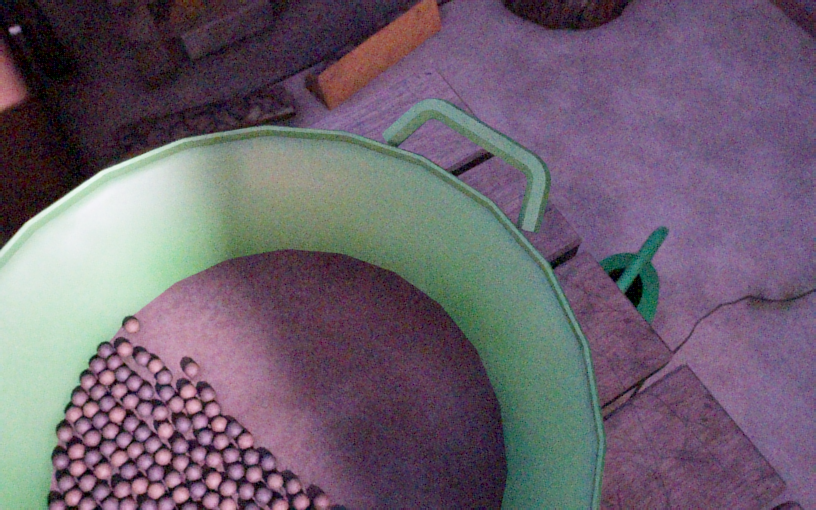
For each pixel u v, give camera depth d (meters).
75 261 0.395
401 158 0.396
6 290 0.368
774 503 1.151
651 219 1.384
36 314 0.385
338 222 0.436
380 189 0.409
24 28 1.393
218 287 0.443
